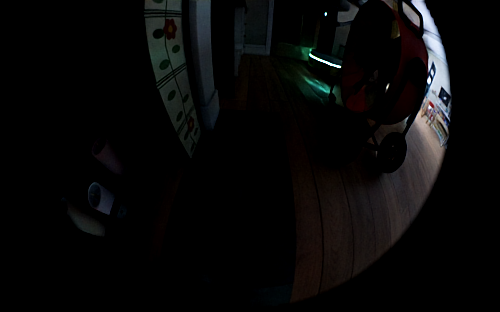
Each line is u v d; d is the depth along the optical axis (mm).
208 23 359
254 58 1607
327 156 412
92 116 181
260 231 207
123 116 254
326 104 742
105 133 237
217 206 271
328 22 962
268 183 340
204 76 405
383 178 226
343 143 354
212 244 165
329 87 986
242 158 421
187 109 366
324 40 1126
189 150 381
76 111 110
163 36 200
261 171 378
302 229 196
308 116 633
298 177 354
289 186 325
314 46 1606
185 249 132
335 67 1115
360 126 279
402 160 142
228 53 573
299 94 834
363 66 387
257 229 213
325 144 466
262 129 525
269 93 824
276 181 344
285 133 533
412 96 118
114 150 190
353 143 274
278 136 511
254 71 1168
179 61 288
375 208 137
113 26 103
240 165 397
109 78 173
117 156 194
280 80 1020
